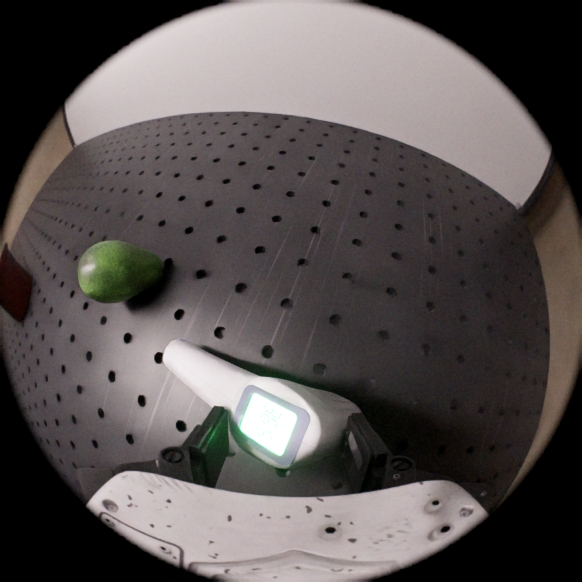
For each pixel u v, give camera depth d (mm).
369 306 217
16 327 177
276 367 192
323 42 213
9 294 125
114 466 133
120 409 165
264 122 382
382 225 262
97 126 459
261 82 333
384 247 248
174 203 277
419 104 272
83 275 144
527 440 123
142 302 215
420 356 195
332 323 222
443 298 222
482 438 150
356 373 190
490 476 119
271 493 143
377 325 209
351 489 144
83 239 258
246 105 397
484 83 120
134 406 169
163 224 271
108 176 330
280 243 247
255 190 284
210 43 225
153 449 152
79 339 192
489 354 192
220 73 316
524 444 122
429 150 353
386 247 248
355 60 236
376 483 62
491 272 239
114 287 165
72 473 95
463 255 251
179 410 172
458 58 103
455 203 293
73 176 372
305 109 377
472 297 223
